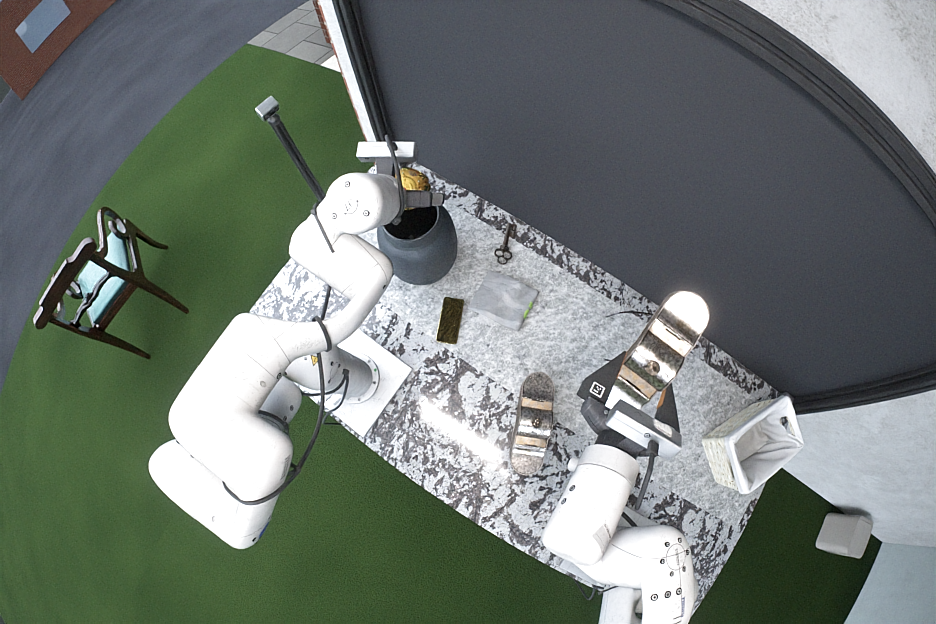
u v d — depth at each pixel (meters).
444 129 0.853
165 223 1.972
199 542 1.331
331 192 0.400
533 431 0.742
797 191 0.407
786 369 0.737
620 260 0.874
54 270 1.891
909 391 0.397
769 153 0.399
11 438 1.343
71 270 0.968
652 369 0.456
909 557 0.798
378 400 0.843
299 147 2.124
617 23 0.394
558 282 0.950
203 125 2.279
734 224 0.549
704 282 0.727
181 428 0.277
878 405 0.644
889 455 0.706
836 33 0.246
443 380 0.870
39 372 1.582
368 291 0.418
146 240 1.662
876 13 0.173
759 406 0.763
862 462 0.866
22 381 1.539
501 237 0.994
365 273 0.428
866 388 0.528
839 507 1.280
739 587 1.232
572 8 0.411
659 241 0.724
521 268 0.964
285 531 1.394
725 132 0.427
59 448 1.404
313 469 1.503
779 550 1.276
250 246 1.888
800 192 0.404
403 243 0.754
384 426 0.834
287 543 1.374
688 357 0.878
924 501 0.615
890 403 0.596
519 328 0.892
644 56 0.414
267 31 2.723
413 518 1.439
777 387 0.822
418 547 1.394
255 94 2.356
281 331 0.357
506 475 0.795
